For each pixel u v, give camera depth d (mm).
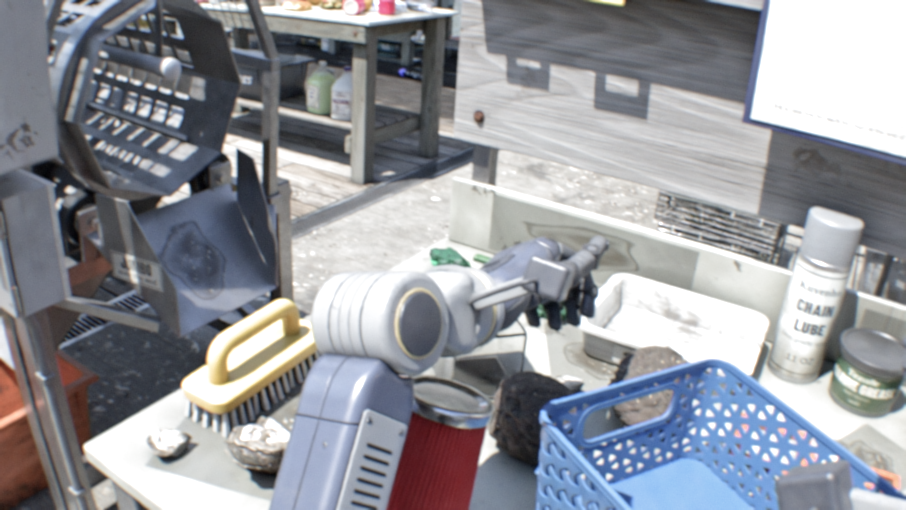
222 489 599
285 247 1941
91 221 1390
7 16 805
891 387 715
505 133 985
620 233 947
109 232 1359
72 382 1654
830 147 758
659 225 3247
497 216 1043
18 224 945
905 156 656
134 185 1488
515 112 965
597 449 599
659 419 622
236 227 1648
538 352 836
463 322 491
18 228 947
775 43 702
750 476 601
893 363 715
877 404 726
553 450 530
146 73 1738
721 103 812
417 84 6164
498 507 606
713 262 889
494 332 528
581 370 806
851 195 762
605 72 878
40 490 1650
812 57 685
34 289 997
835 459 662
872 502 246
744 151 816
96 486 1700
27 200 948
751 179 823
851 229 712
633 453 626
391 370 441
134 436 648
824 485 243
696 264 902
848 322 813
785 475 259
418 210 3531
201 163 1580
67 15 1357
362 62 3531
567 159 948
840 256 725
